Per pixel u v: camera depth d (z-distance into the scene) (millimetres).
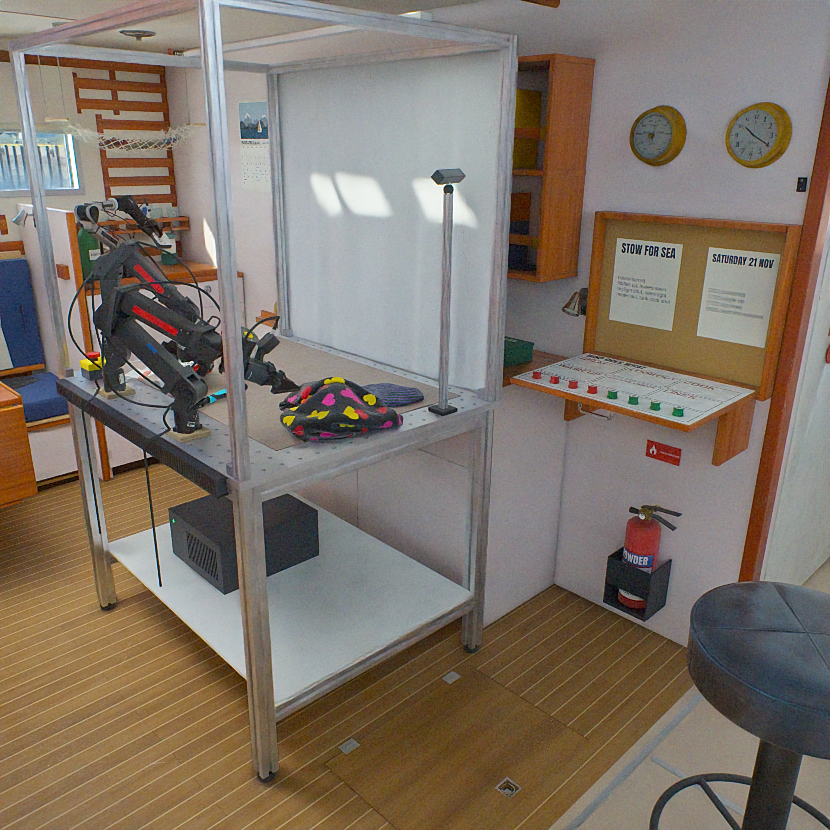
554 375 2151
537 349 2693
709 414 1912
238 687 2318
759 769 1394
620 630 2614
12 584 2847
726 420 2042
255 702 1881
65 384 2328
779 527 2480
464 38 1771
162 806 1897
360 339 2661
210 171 1449
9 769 2004
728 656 1246
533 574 2765
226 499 2624
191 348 1808
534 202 2559
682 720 2204
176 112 4094
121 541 2690
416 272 2376
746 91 1996
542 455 2605
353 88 2389
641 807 1910
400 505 2761
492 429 2367
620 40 2212
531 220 2584
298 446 1858
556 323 2608
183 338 1809
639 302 2348
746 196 2057
